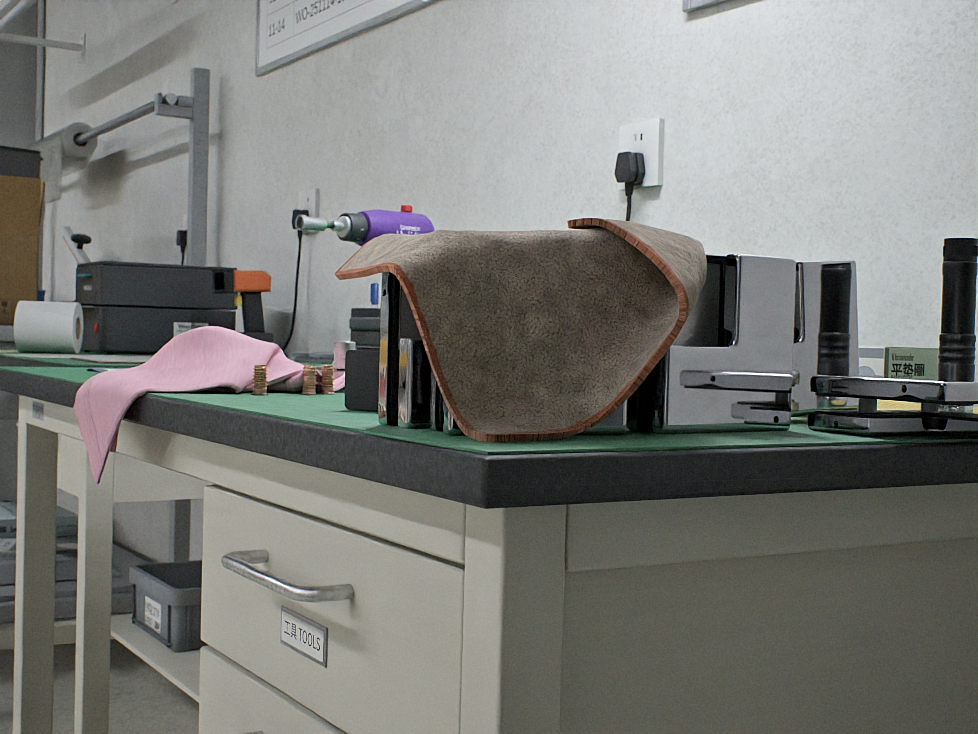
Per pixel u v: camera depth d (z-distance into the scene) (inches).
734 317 31.05
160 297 101.26
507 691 25.88
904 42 53.81
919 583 34.40
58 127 179.06
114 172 154.93
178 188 134.37
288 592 31.69
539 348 27.91
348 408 35.85
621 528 27.21
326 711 33.20
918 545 34.33
